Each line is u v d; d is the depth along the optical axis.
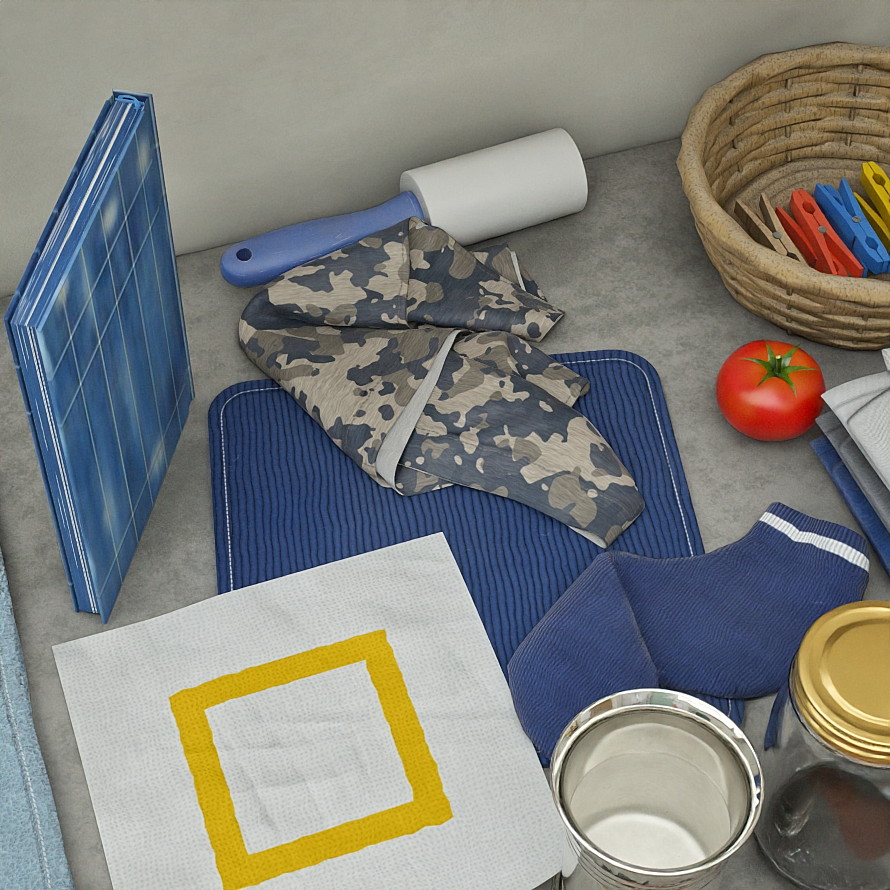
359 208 1.181
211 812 0.909
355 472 1.039
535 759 0.924
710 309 1.124
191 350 1.101
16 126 1.048
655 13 1.145
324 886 0.886
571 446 1.016
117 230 0.893
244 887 0.885
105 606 0.972
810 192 1.177
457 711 0.941
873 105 1.183
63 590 0.993
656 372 1.087
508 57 1.132
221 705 0.943
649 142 1.225
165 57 1.048
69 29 1.014
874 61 1.162
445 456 1.028
